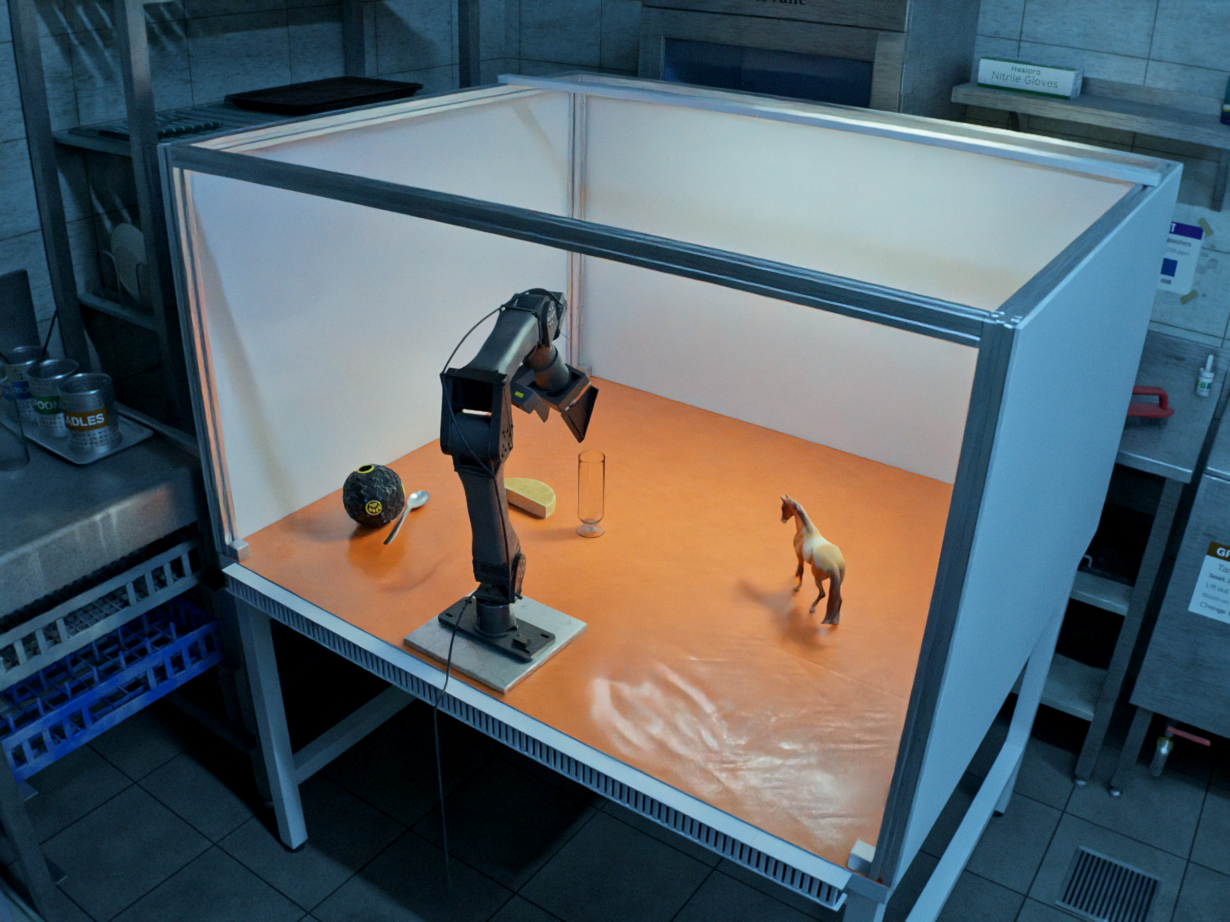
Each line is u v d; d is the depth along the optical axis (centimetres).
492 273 232.6
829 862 131.4
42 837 222.0
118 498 177.9
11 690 195.8
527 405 166.0
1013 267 197.2
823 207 215.0
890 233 208.9
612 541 197.9
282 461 197.4
